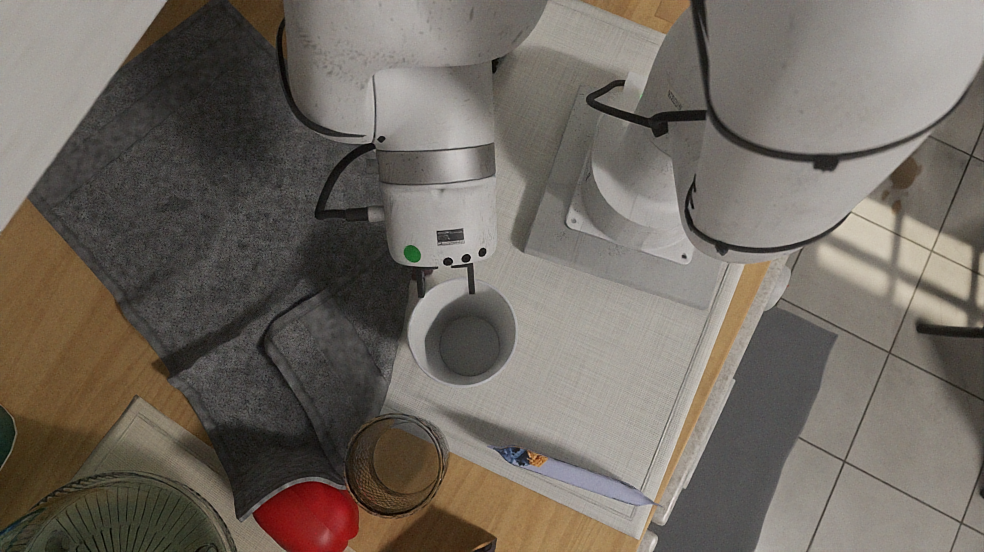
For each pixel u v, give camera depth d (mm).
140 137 676
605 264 632
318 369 622
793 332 1669
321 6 276
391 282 633
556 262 646
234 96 685
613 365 630
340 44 288
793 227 290
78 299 646
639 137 489
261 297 639
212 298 641
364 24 277
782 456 1604
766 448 1610
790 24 176
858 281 1704
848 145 204
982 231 1730
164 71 691
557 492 606
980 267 1710
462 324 632
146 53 696
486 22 286
